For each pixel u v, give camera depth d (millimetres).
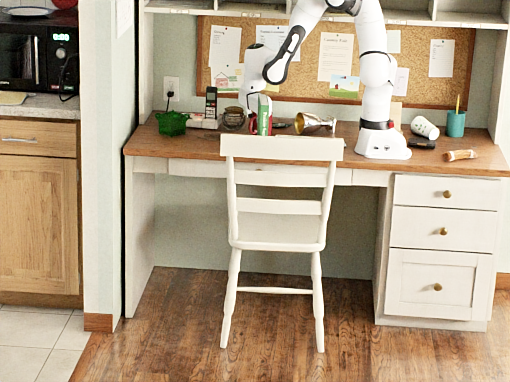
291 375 4126
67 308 4607
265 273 5029
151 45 4663
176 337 4388
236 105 4779
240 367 4171
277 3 4607
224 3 4569
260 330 4474
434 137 4518
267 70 4234
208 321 4535
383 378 4131
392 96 4697
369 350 4343
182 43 4706
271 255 5004
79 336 4368
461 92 4667
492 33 4585
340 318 4608
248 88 4363
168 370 4129
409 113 4728
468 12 4556
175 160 4289
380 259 4454
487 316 4431
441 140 4514
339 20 4370
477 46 4608
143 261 4741
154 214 4974
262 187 4897
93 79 4066
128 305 4524
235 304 4701
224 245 5006
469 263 4339
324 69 4680
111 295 4359
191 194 4935
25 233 4404
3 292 4606
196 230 4992
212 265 5045
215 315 4591
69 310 4589
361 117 4275
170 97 4785
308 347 4347
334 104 4742
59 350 4251
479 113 4704
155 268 5038
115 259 4359
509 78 4643
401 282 4399
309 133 4543
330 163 4012
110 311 4383
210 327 4483
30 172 4321
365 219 4908
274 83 4258
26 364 4137
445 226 4295
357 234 4935
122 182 4407
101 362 4170
